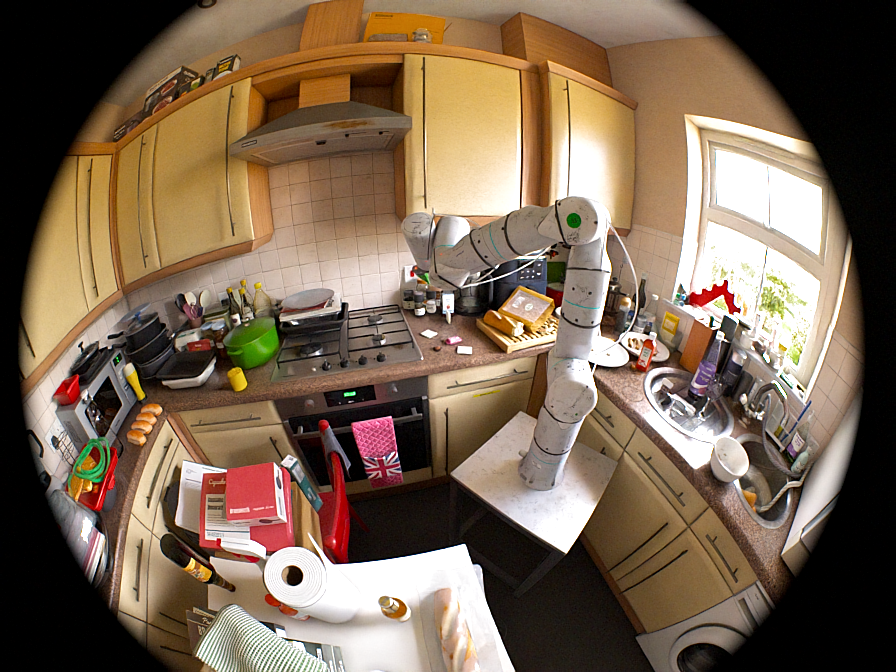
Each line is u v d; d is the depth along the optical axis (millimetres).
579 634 694
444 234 755
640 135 943
